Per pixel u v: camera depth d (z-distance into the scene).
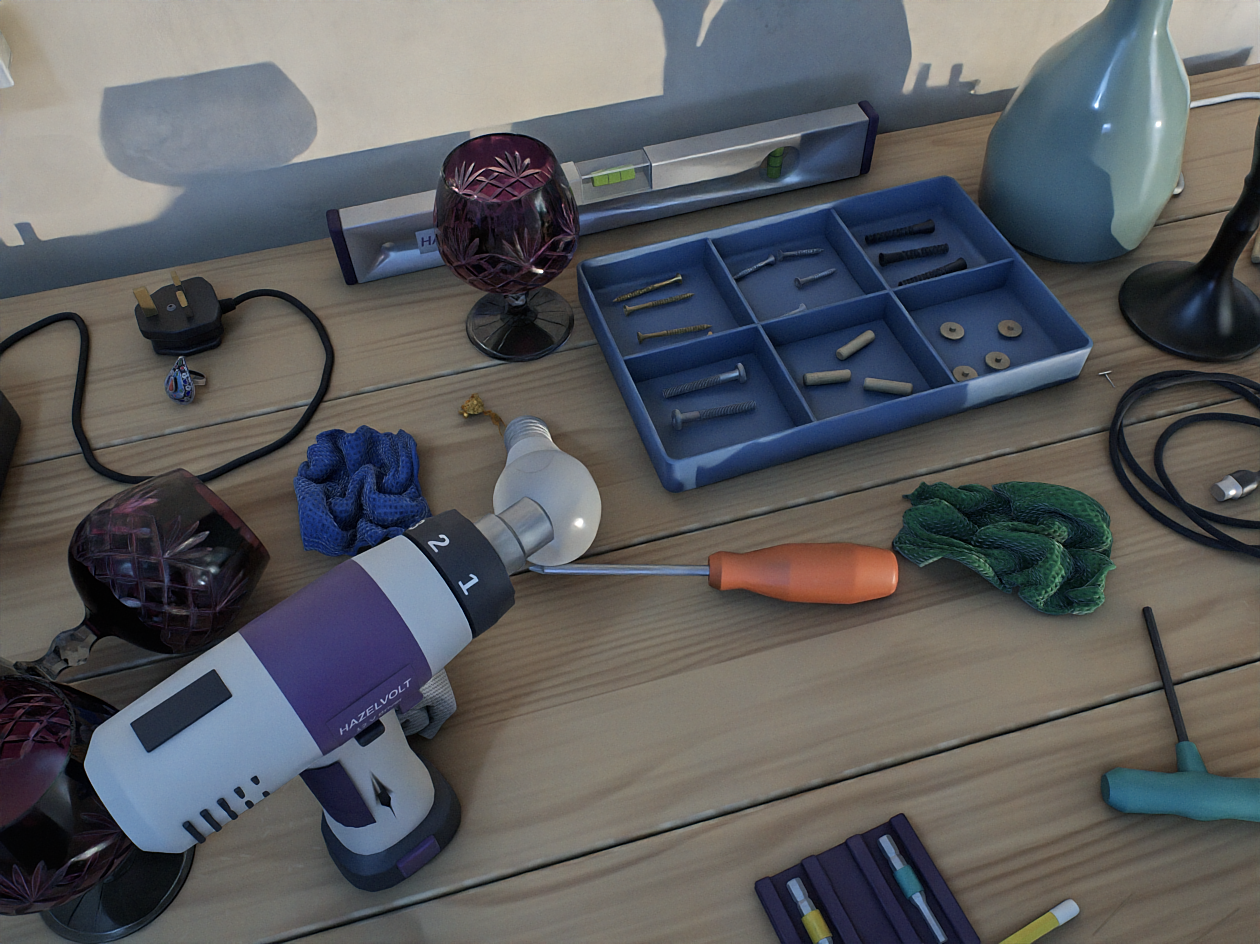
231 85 0.695
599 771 0.523
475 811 0.512
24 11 0.626
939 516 0.583
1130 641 0.563
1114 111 0.663
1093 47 0.664
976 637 0.566
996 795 0.513
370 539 0.583
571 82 0.762
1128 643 0.562
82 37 0.647
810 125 0.761
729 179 0.769
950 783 0.517
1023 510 0.580
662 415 0.661
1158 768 0.520
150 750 0.334
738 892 0.487
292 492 0.632
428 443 0.654
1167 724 0.534
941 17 0.806
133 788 0.331
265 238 0.793
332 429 0.636
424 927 0.479
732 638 0.568
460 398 0.676
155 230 0.762
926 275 0.726
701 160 0.748
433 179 0.793
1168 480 0.617
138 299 0.678
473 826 0.507
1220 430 0.651
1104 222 0.707
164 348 0.700
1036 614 0.574
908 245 0.756
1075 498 0.564
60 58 0.653
